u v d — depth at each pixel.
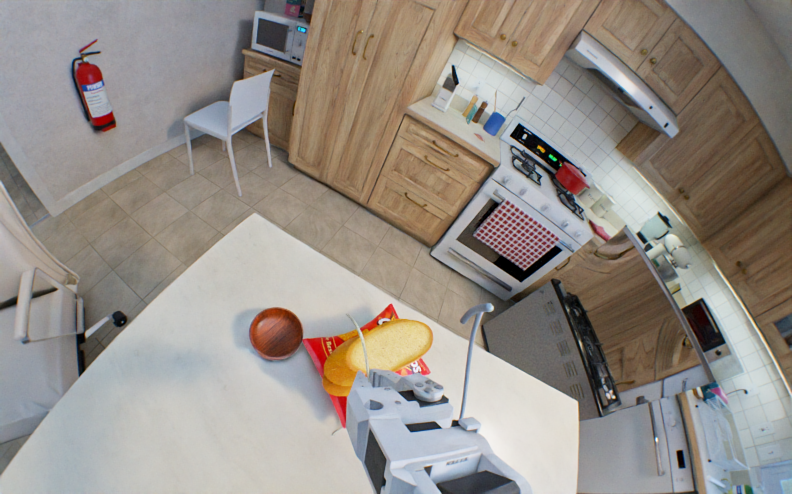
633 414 0.942
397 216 1.827
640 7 0.618
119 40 0.838
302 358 0.354
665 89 0.781
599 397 0.798
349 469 0.281
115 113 1.083
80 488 0.139
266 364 0.329
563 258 1.408
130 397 0.228
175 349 0.289
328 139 1.614
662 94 0.805
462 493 0.073
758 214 0.711
